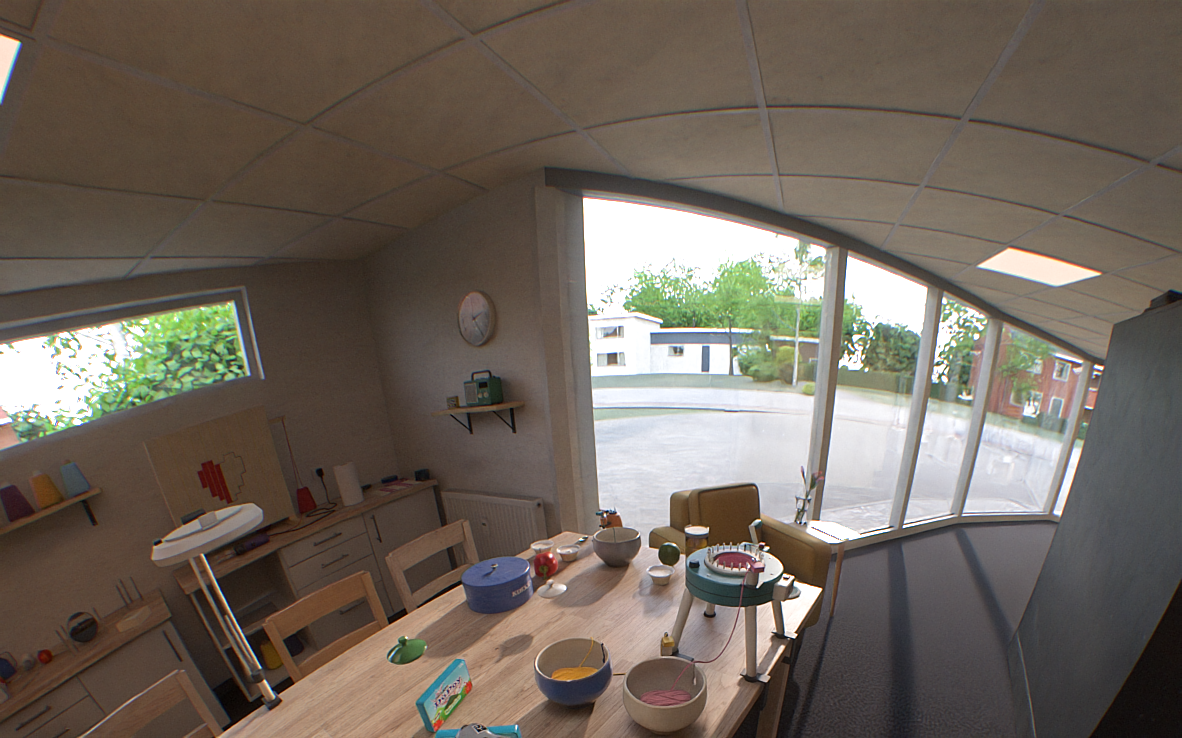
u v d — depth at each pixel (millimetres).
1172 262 1010
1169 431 871
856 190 1347
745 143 1065
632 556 1394
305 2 299
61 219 497
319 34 372
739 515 2114
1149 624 923
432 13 402
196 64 324
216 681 2025
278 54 381
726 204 1619
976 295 2702
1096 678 1193
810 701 2053
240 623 1895
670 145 1100
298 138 657
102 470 1192
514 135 944
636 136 1030
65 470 998
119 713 729
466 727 465
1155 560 931
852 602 2819
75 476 1039
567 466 2047
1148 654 927
